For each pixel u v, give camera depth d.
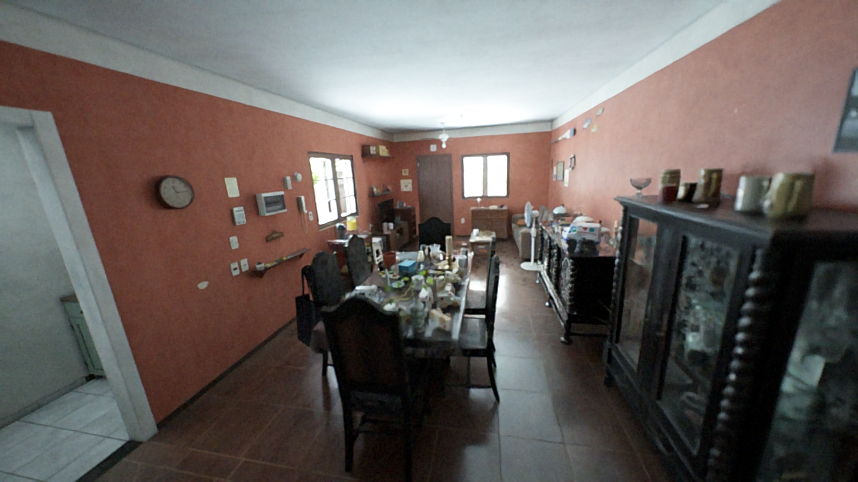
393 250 5.960
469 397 2.238
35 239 2.326
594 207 3.850
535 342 2.888
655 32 2.159
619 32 2.129
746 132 1.584
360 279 3.155
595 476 1.632
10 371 2.203
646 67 2.578
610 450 1.775
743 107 1.603
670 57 2.239
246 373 2.639
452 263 2.975
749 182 1.198
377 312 1.407
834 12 1.181
